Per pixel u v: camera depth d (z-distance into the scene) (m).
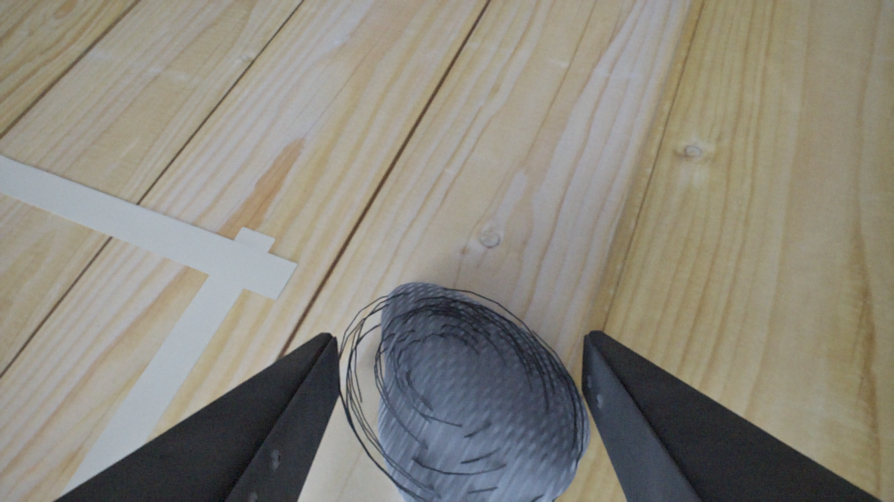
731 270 0.158
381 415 0.138
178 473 0.078
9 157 0.208
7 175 0.203
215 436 0.088
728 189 0.171
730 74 0.195
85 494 0.073
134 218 0.187
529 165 0.183
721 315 0.151
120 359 0.161
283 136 0.200
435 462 0.122
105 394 0.156
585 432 0.125
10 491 0.145
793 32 0.202
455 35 0.218
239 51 0.225
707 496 0.074
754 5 0.211
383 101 0.204
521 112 0.195
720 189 0.171
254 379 0.110
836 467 0.130
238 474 0.081
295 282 0.169
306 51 0.221
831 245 0.158
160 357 0.160
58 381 0.160
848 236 0.159
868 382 0.139
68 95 0.222
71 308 0.172
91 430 0.151
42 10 0.254
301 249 0.175
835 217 0.163
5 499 0.144
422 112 0.199
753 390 0.141
